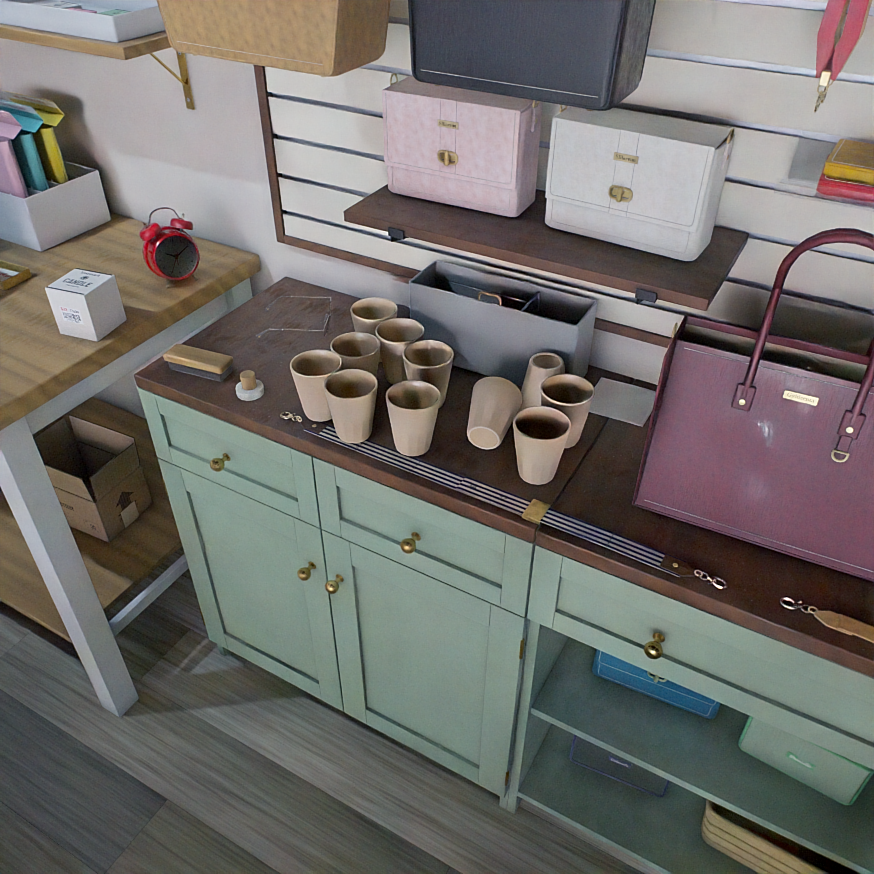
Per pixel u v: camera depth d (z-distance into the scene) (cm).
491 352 139.4
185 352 142.8
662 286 103.6
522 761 154.3
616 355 142.4
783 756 131.7
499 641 131.9
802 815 128.5
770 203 113.4
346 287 166.4
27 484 140.3
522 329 133.4
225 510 155.1
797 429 101.4
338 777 173.1
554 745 168.6
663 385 105.5
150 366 145.2
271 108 148.4
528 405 131.4
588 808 158.1
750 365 100.4
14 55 178.3
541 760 166.0
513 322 133.5
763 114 107.6
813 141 106.4
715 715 140.3
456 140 115.3
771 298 98.5
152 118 167.6
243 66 148.5
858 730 103.9
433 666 148.2
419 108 115.2
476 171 116.6
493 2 90.9
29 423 139.2
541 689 146.6
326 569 147.5
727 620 103.9
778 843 150.7
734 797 130.8
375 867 158.4
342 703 174.6
